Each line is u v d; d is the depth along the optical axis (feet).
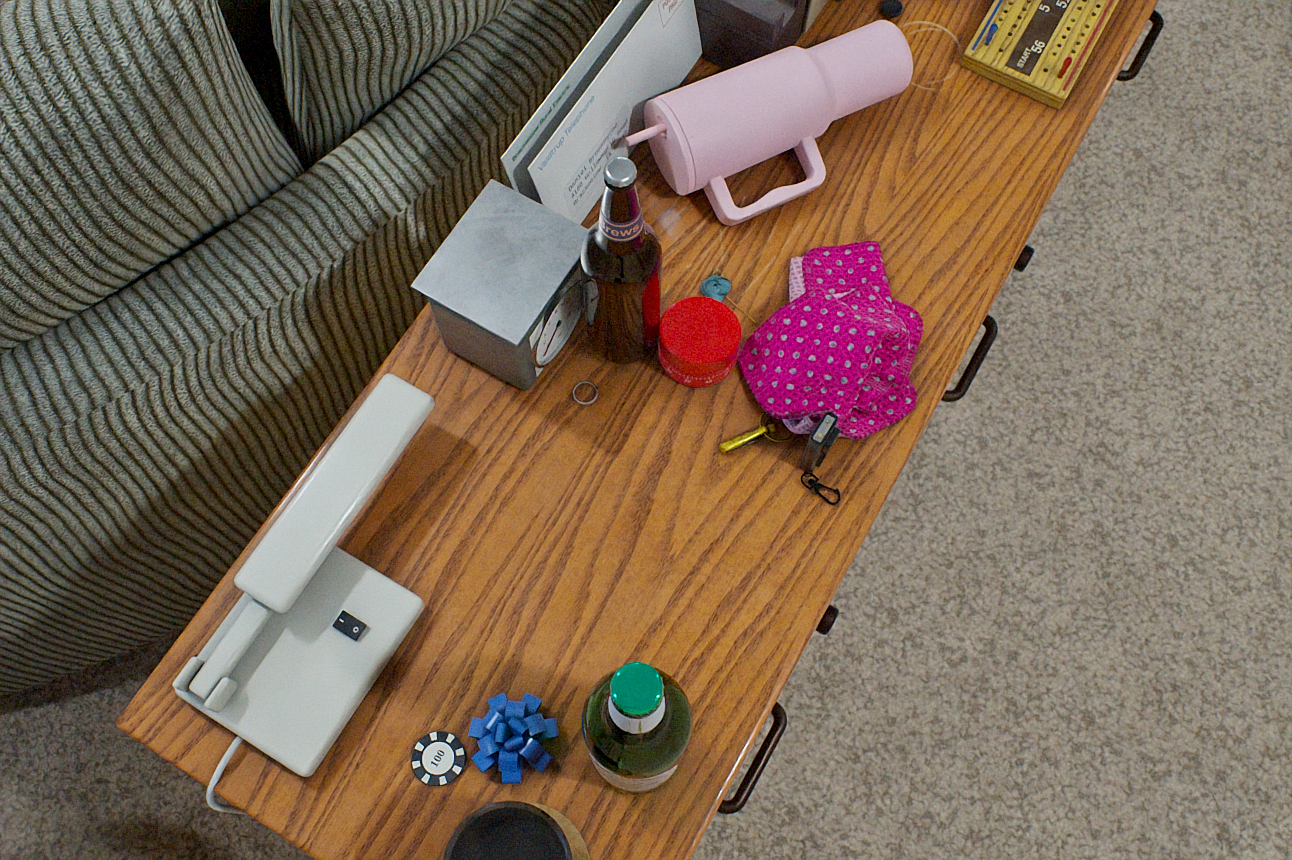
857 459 3.048
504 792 2.732
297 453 4.028
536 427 3.065
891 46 3.246
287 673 2.751
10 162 2.722
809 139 3.262
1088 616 5.321
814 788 5.027
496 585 2.910
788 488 3.016
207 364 3.354
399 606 2.814
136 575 4.090
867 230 3.298
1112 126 6.293
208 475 3.788
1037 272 5.961
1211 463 5.601
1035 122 3.440
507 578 2.917
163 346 3.264
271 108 4.391
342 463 2.820
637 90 3.215
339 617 2.778
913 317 3.191
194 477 3.747
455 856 2.436
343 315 3.593
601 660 2.848
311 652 2.770
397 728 2.781
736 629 2.881
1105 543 5.447
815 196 3.336
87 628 4.296
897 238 3.290
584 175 3.152
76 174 2.813
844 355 2.992
